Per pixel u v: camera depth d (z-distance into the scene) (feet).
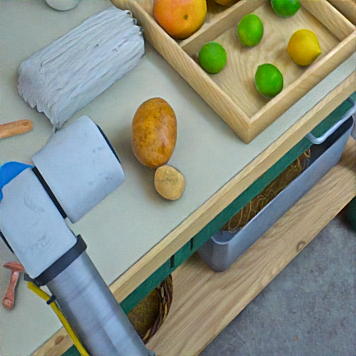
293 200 6.524
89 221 3.854
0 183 3.596
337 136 6.905
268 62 4.573
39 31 4.500
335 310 6.946
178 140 4.199
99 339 2.647
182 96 4.372
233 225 6.394
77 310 2.635
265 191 6.373
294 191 6.375
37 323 3.530
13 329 3.500
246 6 4.691
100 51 4.211
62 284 2.623
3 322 3.512
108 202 3.929
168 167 3.915
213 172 4.114
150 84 4.390
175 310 5.973
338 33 4.739
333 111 5.037
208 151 4.185
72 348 3.958
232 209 4.610
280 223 6.530
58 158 2.613
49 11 4.597
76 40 4.254
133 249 3.800
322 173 6.737
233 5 4.798
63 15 4.594
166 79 4.425
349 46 4.612
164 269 4.315
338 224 7.454
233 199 4.177
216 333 5.927
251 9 4.758
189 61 4.309
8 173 3.632
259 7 4.818
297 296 6.974
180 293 6.057
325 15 4.754
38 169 2.618
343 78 4.608
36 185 2.596
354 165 6.968
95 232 3.825
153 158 3.951
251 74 4.504
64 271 2.621
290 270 7.110
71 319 2.654
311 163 6.310
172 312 5.961
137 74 4.418
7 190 2.603
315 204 6.682
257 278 6.216
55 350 3.519
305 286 7.040
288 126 4.352
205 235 4.506
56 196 2.592
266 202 6.470
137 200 3.957
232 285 6.153
